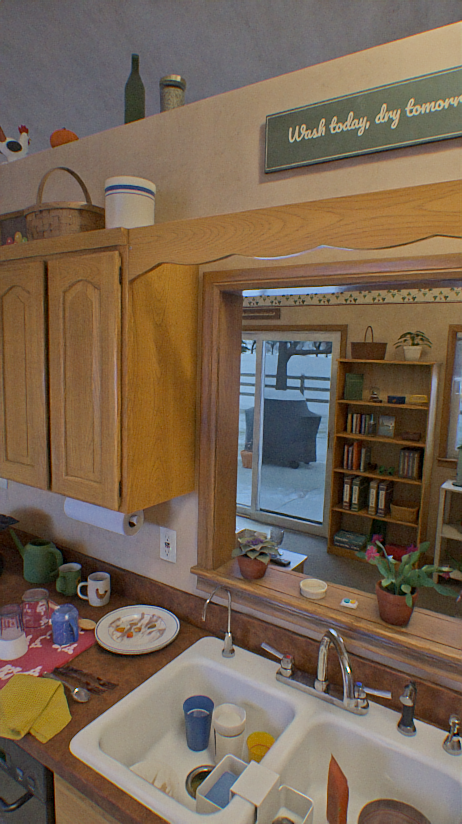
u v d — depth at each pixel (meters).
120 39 2.386
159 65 2.495
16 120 3.156
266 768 1.067
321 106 1.247
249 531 5.010
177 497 1.661
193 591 1.661
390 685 1.286
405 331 4.286
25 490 2.144
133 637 1.548
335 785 1.075
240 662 1.441
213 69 2.452
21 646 1.449
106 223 1.425
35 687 1.256
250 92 1.375
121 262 1.288
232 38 2.257
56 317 1.420
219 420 1.544
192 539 1.642
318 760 1.231
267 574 1.582
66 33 2.412
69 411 1.435
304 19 2.093
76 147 1.777
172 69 2.504
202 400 1.546
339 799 1.059
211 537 1.584
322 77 1.258
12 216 1.989
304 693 1.315
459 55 1.083
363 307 4.470
